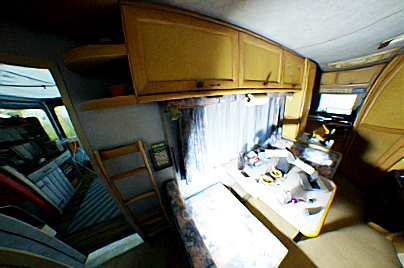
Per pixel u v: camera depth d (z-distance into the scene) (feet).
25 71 2.515
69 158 5.883
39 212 3.872
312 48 2.708
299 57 3.358
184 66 1.662
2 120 4.041
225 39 1.853
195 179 3.793
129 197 2.763
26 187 3.405
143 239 3.414
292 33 2.020
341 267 2.382
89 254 2.941
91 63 1.249
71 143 6.322
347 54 2.995
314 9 1.322
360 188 4.231
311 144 4.171
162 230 3.755
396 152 3.402
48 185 4.009
